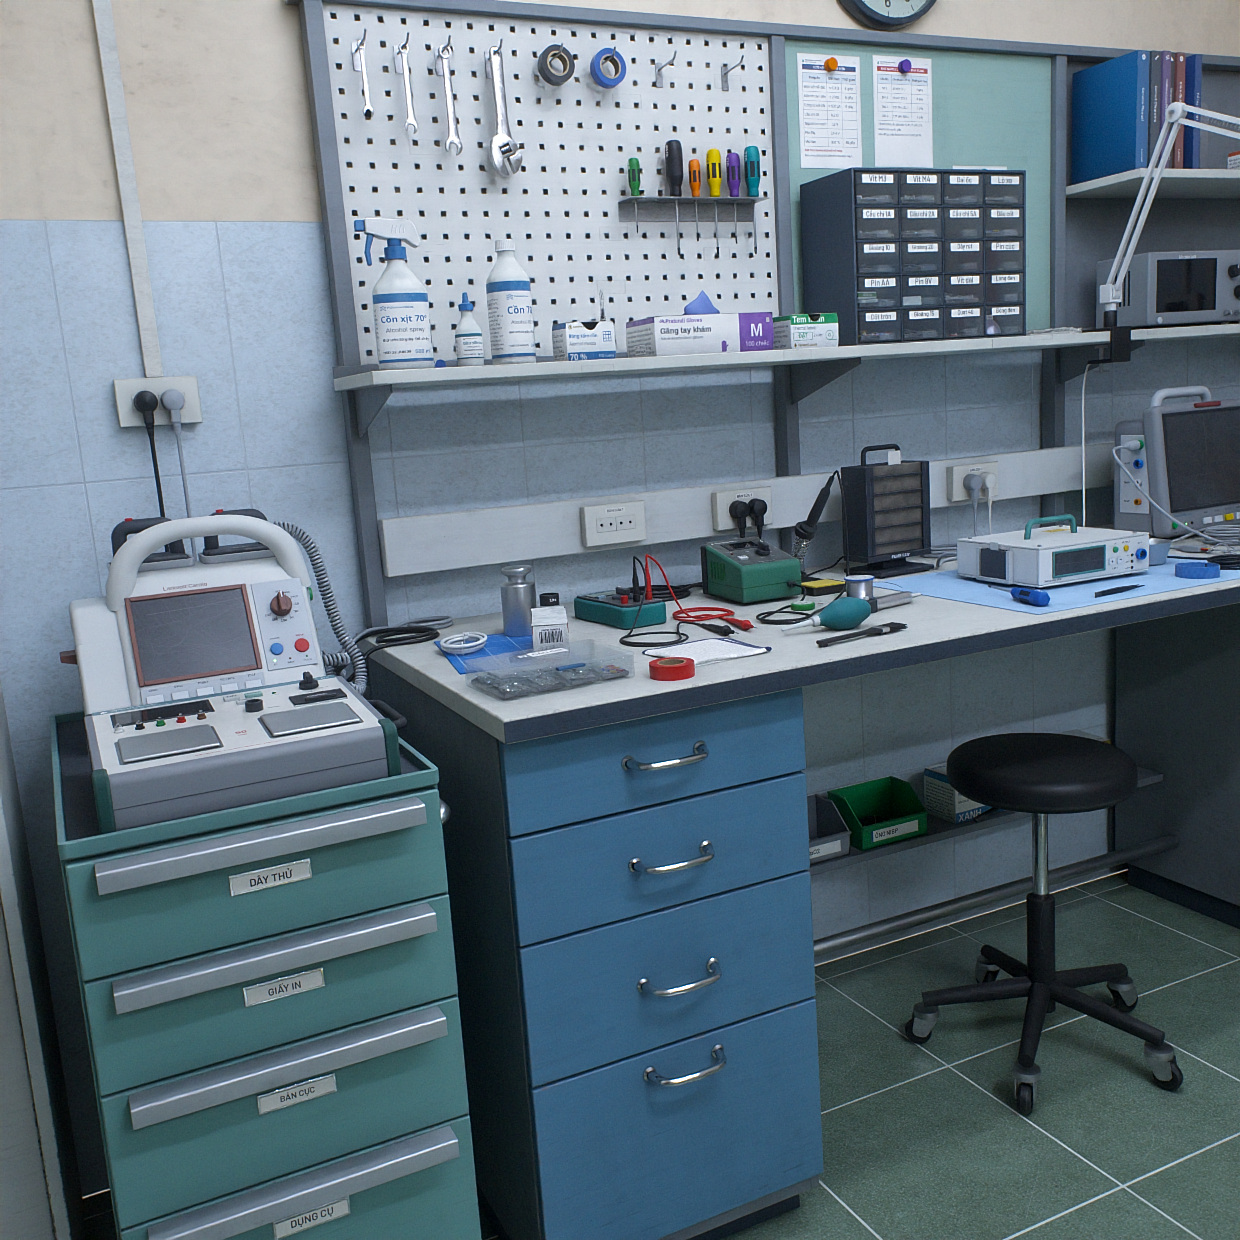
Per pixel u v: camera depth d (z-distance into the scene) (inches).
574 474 89.35
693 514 90.65
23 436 73.26
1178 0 108.89
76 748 67.31
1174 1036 90.89
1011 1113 82.74
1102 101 100.49
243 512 72.17
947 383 103.36
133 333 75.14
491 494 86.73
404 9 78.29
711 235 90.08
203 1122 54.08
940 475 100.42
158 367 75.49
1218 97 111.68
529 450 87.54
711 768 64.84
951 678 107.99
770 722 66.13
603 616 79.72
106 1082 52.01
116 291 74.42
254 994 54.20
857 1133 81.63
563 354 78.02
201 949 53.01
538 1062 62.58
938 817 104.12
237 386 78.21
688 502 90.32
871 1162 78.53
